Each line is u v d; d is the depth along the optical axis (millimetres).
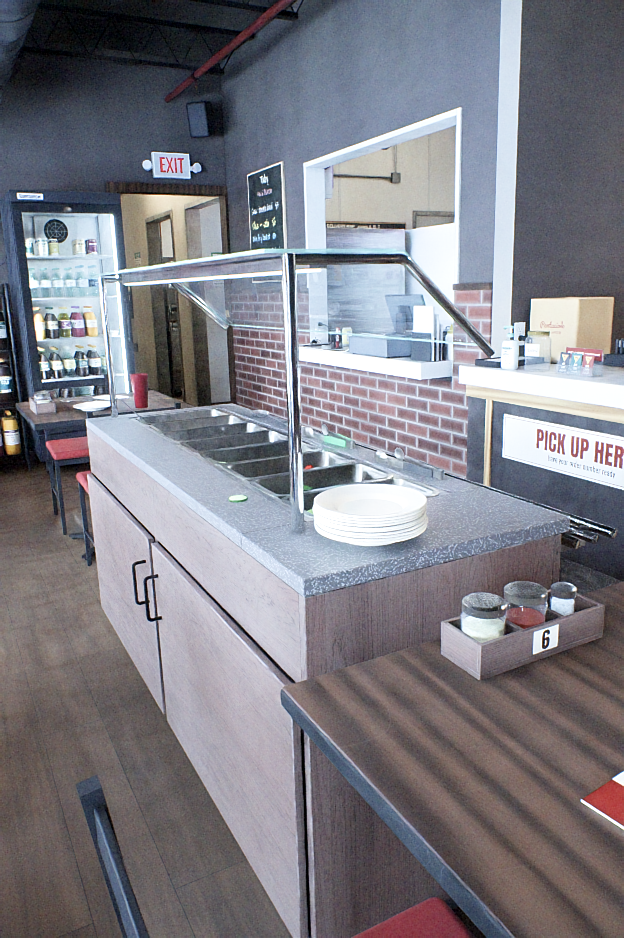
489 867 689
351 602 1162
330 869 1259
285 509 1467
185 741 1854
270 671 1236
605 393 2695
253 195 5627
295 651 1175
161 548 1843
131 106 5646
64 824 1798
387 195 8126
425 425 4046
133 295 9355
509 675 1027
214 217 7244
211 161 6029
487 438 3356
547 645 1069
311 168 4874
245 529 1351
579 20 3356
